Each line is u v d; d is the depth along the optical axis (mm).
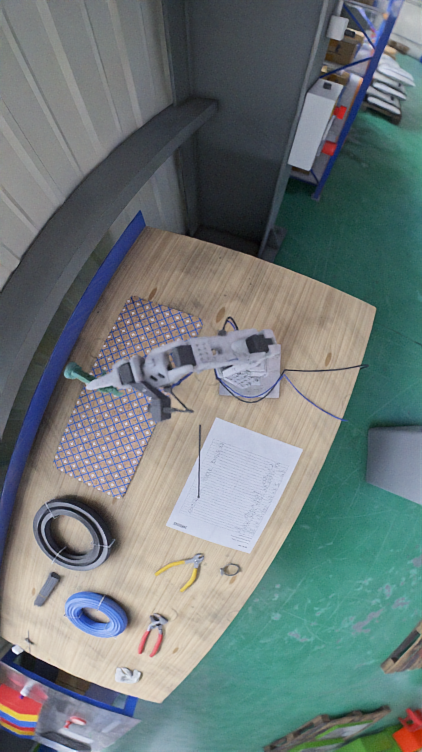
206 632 635
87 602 603
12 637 603
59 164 519
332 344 745
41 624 624
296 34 300
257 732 1098
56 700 537
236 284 766
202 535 681
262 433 716
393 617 1333
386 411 1536
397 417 1531
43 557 665
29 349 594
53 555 625
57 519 683
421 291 1638
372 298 1625
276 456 708
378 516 1454
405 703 1061
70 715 514
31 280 582
